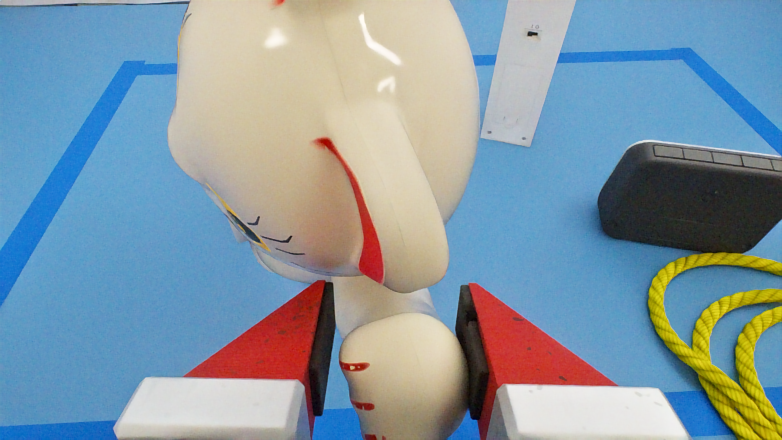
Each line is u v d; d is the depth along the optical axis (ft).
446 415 0.311
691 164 1.005
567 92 1.718
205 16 0.282
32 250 1.187
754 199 1.031
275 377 0.276
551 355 0.296
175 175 1.390
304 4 0.248
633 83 1.763
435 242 0.211
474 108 0.326
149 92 1.709
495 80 1.359
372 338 0.318
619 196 1.113
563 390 0.256
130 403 0.246
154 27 2.084
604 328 1.037
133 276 1.132
